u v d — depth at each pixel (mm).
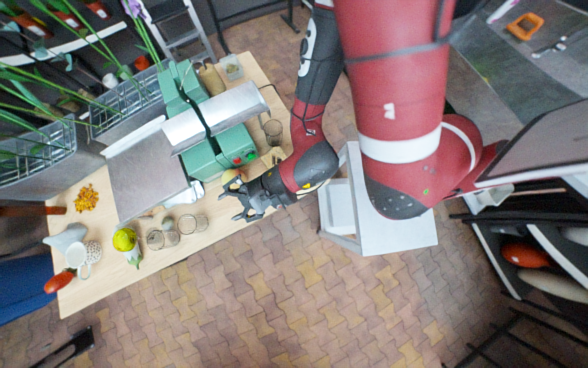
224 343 1243
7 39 985
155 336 1232
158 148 534
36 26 1023
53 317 1240
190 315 1289
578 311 1205
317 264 1403
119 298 1293
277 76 1821
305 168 363
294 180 380
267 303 1328
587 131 158
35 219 1437
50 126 535
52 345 1196
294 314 1310
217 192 627
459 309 1296
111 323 1240
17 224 1424
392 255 1418
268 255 1416
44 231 1410
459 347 1222
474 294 1324
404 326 1276
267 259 1409
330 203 1216
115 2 1187
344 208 1192
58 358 1015
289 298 1339
